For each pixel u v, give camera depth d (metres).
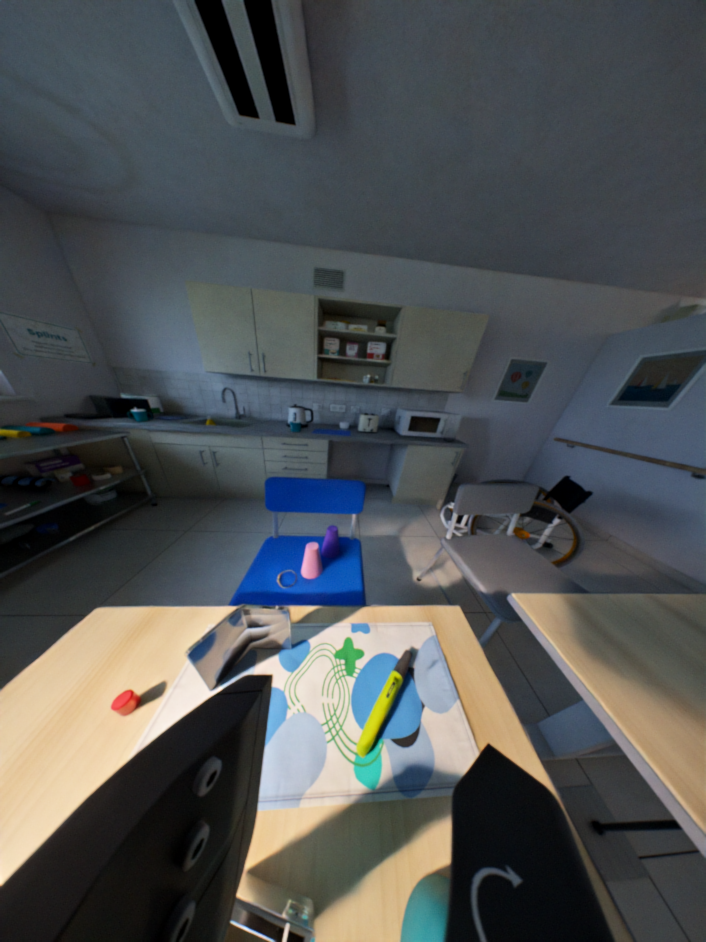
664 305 1.736
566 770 0.605
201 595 1.020
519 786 0.055
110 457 1.582
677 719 0.266
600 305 1.716
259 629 0.311
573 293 1.669
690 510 1.319
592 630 0.366
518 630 0.973
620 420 1.696
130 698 0.262
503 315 1.720
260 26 0.554
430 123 0.766
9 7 0.589
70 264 1.458
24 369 1.308
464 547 0.956
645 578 1.345
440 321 1.460
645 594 0.449
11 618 0.867
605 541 1.702
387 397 1.993
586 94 0.666
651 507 1.485
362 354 1.785
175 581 1.081
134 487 1.721
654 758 0.234
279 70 0.642
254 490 1.789
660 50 0.576
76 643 0.332
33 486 1.200
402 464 1.756
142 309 1.596
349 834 0.204
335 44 0.608
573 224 1.134
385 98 0.710
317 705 0.285
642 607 0.417
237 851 0.066
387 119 0.764
